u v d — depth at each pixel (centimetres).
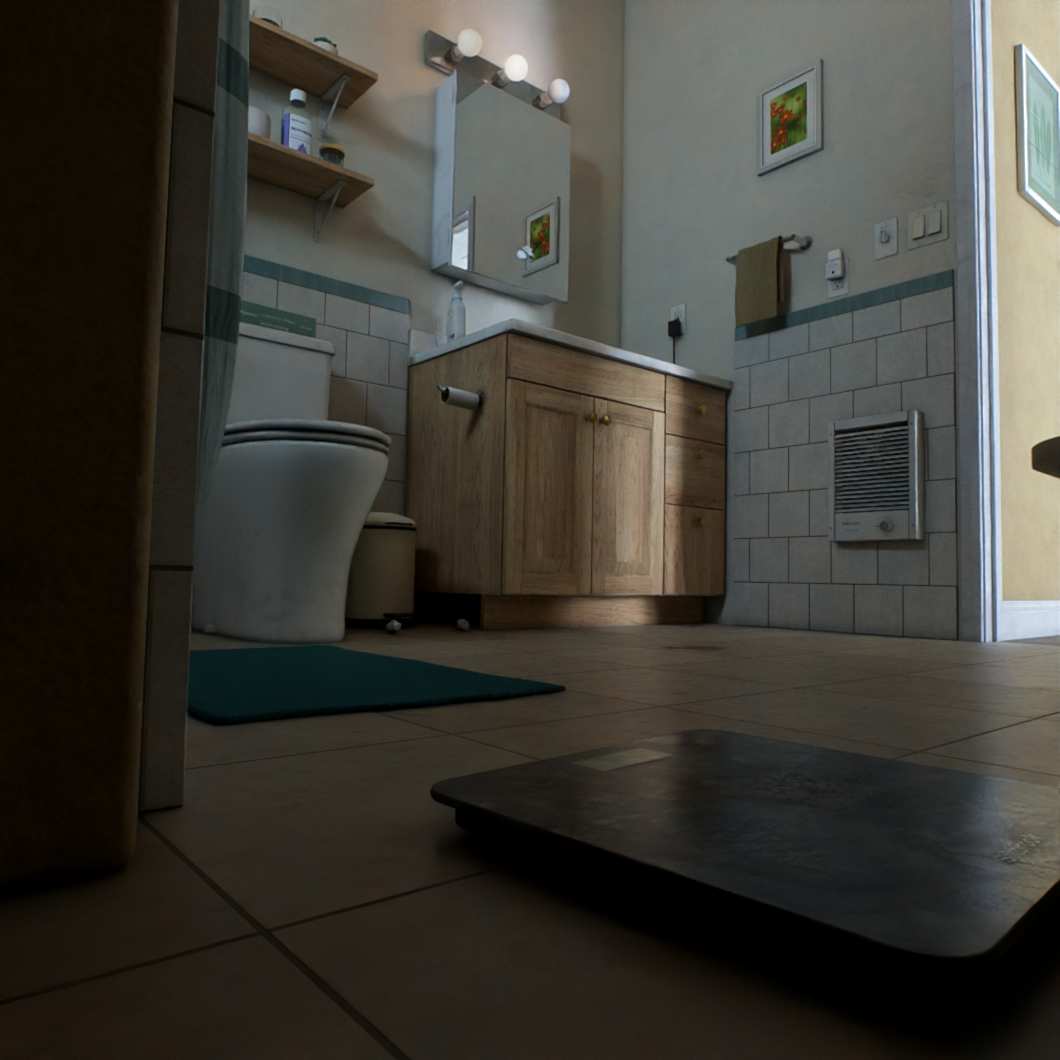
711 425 276.4
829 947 29.6
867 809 43.3
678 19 310.6
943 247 228.1
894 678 126.9
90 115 38.6
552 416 229.5
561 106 308.4
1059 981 29.8
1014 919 29.2
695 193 299.6
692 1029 26.2
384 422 252.8
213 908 34.9
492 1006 27.4
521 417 221.2
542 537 225.0
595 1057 24.6
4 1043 24.5
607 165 324.0
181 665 50.0
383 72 257.4
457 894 37.1
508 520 217.1
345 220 247.0
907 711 93.8
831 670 137.0
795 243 265.5
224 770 59.4
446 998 27.9
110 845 38.1
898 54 241.3
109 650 38.4
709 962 30.9
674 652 165.8
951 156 227.7
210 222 55.0
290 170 223.4
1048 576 253.2
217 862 40.5
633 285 321.8
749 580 271.5
